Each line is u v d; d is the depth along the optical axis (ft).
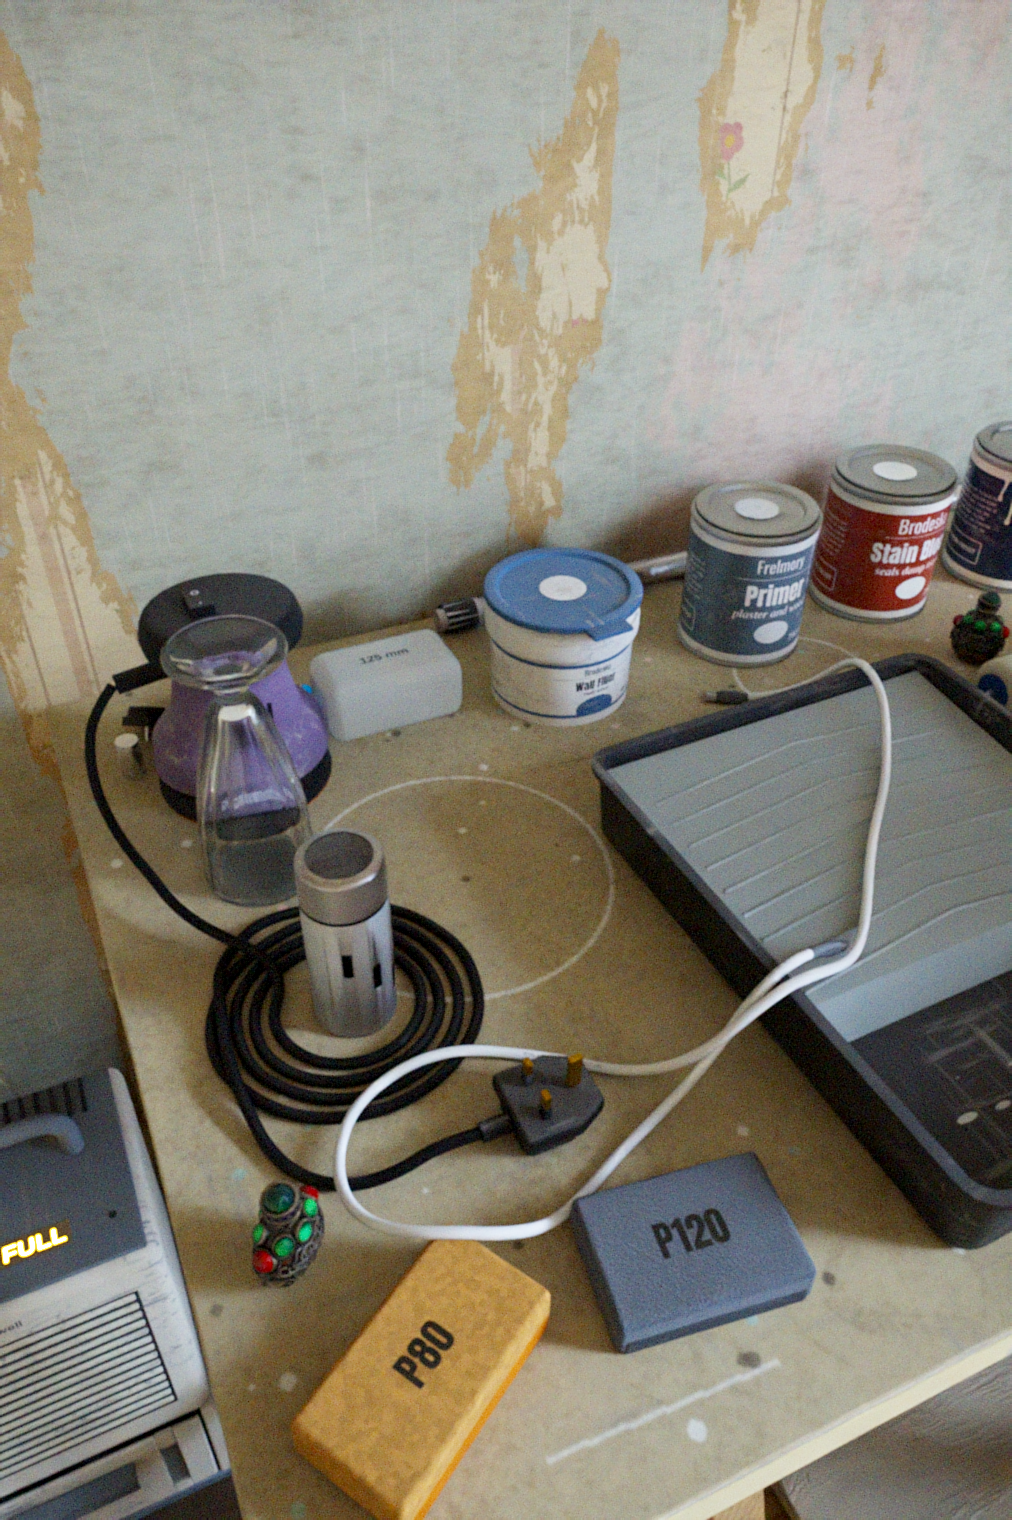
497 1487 1.660
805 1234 1.954
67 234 2.574
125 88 2.465
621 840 2.604
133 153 2.538
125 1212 3.168
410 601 3.511
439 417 3.199
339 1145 2.031
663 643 3.346
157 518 3.031
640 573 3.531
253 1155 2.062
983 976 2.359
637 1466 1.682
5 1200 3.196
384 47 2.622
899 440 3.968
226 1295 1.870
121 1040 4.078
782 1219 1.888
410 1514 1.567
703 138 3.056
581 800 2.809
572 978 2.378
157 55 2.455
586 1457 1.690
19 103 2.405
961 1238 1.896
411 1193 2.007
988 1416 4.142
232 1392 1.757
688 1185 1.933
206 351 2.839
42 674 3.151
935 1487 3.954
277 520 3.175
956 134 3.370
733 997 2.342
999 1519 3.922
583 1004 2.326
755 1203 1.909
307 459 3.109
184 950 2.433
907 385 3.840
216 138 2.587
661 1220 1.885
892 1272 1.905
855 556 3.330
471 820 2.751
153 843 2.685
